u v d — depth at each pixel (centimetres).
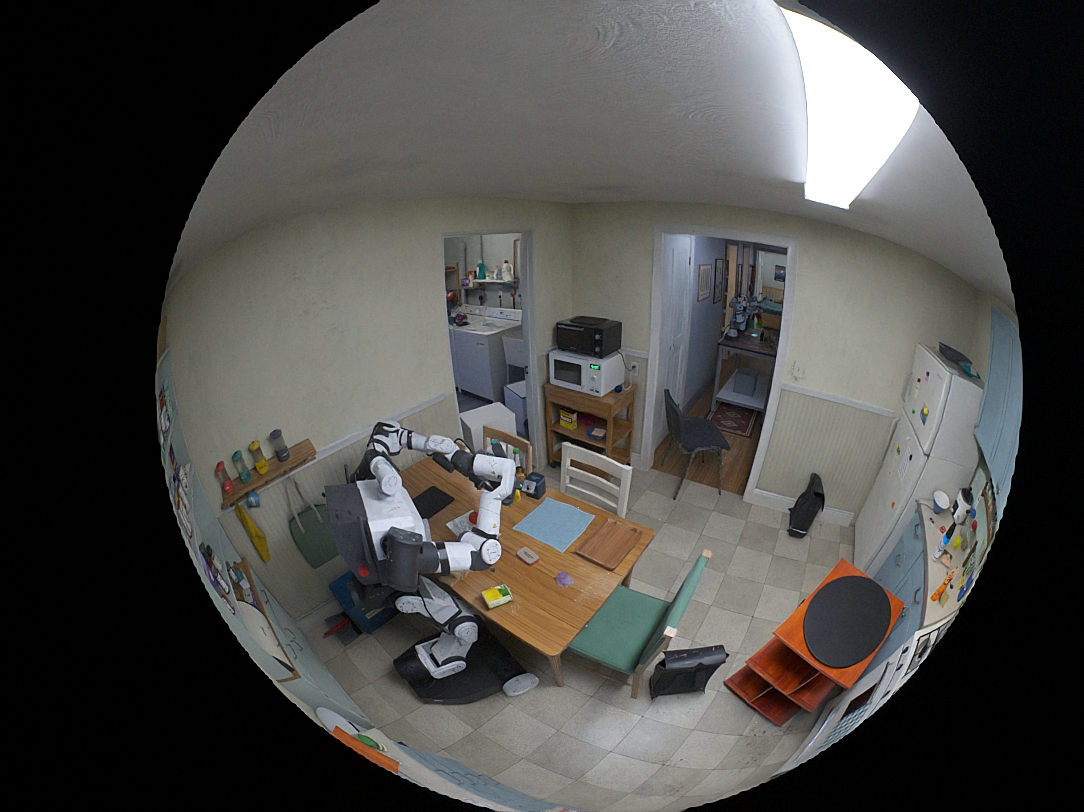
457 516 160.2
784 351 222.7
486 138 77.5
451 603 115.8
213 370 74.4
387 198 139.7
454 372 464.7
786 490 251.3
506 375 444.7
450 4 12.3
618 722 107.6
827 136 35.9
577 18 22.1
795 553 210.2
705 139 75.4
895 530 133.0
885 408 185.5
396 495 91.3
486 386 432.5
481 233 213.3
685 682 118.3
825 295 193.8
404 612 91.3
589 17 21.8
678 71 37.3
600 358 270.8
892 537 134.8
